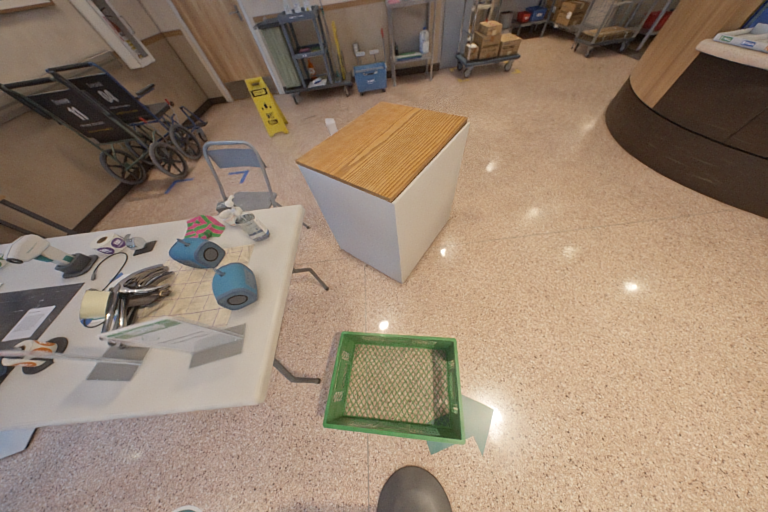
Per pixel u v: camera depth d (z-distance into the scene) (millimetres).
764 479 829
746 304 1182
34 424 528
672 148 1701
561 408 1009
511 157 2143
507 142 2299
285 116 3284
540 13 4000
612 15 3434
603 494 848
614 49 3513
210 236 843
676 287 1270
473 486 894
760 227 1438
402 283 1451
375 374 1166
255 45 3328
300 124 3068
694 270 1317
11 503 1010
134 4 2805
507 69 3414
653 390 1013
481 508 858
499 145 2282
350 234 1331
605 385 1041
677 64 1627
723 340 1098
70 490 1016
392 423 1012
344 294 1460
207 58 3404
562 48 3782
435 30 3350
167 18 3013
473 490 888
